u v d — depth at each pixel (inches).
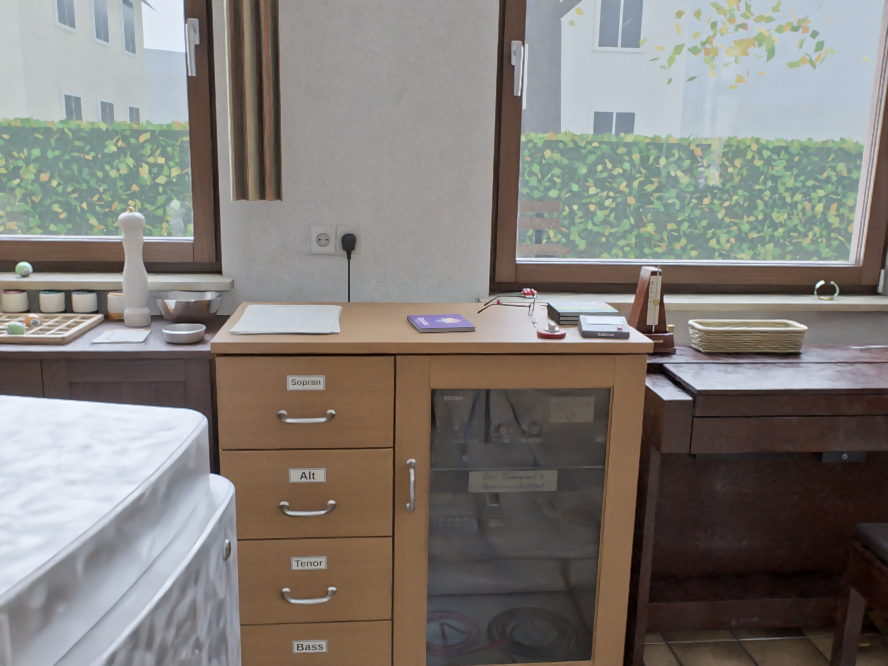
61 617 25.94
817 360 80.83
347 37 82.00
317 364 64.44
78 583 26.78
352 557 68.44
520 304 81.57
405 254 87.47
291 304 78.74
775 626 86.77
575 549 71.99
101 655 26.55
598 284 94.40
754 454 76.30
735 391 70.65
